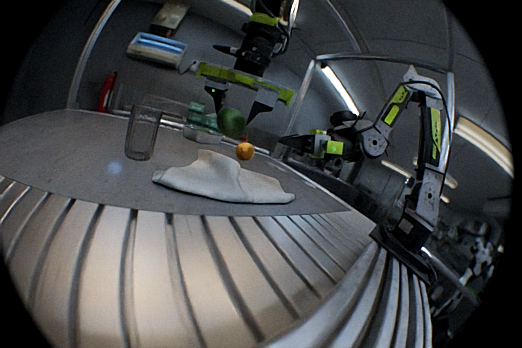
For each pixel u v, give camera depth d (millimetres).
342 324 54
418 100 176
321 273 148
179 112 1346
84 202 87
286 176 637
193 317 66
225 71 215
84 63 239
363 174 5067
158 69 1024
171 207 162
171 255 116
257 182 329
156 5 552
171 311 61
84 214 78
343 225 340
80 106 684
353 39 474
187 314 71
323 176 1893
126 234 98
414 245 154
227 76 221
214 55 1217
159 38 800
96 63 580
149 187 174
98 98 793
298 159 1479
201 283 94
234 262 129
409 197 218
